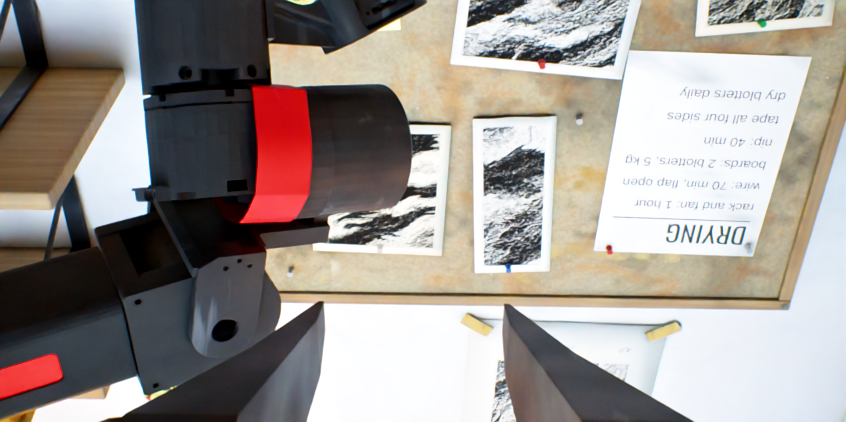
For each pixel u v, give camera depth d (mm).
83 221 1249
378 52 1098
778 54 1093
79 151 986
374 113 440
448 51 1097
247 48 408
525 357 222
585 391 193
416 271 1281
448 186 1203
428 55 1100
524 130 1149
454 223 1235
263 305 448
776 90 1118
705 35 1076
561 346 220
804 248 1243
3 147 974
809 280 1299
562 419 193
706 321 1343
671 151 1167
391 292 1303
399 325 1355
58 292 420
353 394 1436
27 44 1105
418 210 1221
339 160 427
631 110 1136
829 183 1209
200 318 425
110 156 1201
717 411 1445
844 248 1267
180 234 432
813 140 1157
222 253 416
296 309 1341
